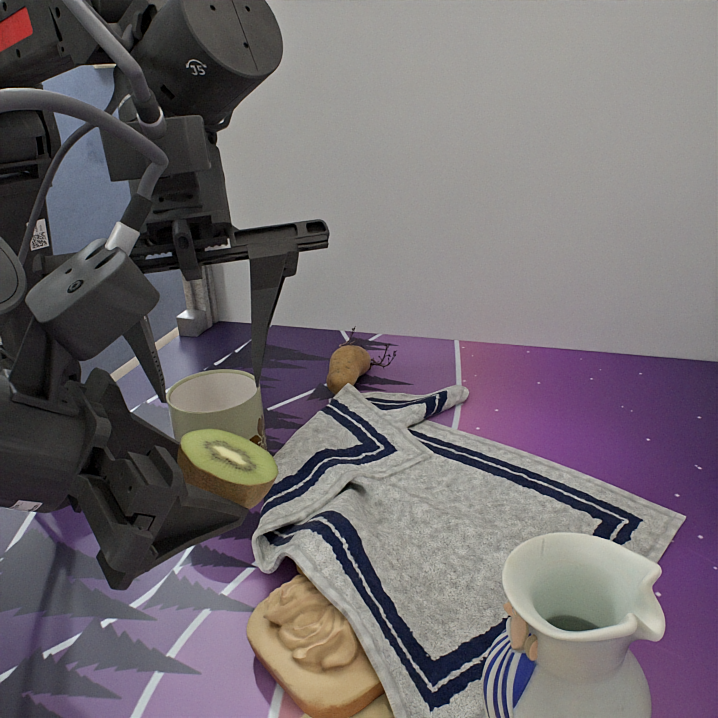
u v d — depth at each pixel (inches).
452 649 19.69
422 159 37.38
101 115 9.13
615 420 31.95
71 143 20.16
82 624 21.43
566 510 25.61
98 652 20.37
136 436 14.42
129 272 10.75
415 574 21.82
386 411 32.47
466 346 40.69
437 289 40.54
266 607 19.61
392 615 19.94
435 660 19.26
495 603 21.42
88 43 14.23
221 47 12.68
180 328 43.76
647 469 28.14
